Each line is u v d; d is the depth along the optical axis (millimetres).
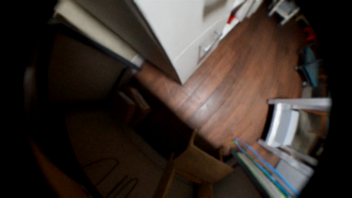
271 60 376
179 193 335
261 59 414
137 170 357
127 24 91
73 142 158
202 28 150
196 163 330
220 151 496
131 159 403
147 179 337
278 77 363
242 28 431
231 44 485
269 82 406
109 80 481
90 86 343
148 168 429
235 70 495
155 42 119
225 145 520
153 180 354
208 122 554
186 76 414
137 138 617
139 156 477
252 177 170
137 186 251
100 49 232
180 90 594
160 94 628
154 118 644
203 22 129
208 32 190
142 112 498
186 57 235
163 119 627
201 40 208
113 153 336
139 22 69
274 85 387
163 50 144
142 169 389
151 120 650
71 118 215
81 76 244
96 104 430
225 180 338
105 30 204
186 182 466
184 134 593
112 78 498
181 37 134
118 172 256
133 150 486
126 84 685
